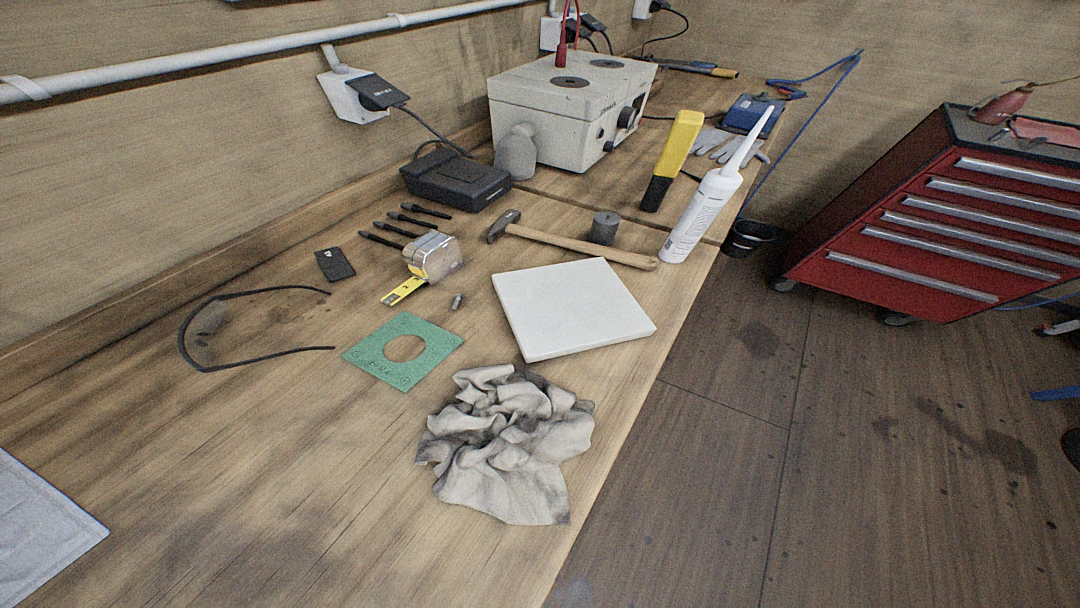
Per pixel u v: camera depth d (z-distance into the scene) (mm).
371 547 335
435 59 676
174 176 446
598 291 538
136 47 365
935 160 999
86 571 313
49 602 298
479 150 880
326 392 436
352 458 387
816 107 1464
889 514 1102
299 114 529
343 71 519
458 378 438
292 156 553
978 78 1205
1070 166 886
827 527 1069
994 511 1124
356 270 579
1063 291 1666
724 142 989
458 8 635
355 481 372
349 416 417
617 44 1300
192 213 484
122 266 452
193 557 323
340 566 324
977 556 1039
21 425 391
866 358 1500
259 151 511
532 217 703
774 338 1546
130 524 337
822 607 942
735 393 1355
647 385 466
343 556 329
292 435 399
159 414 407
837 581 981
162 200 449
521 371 450
